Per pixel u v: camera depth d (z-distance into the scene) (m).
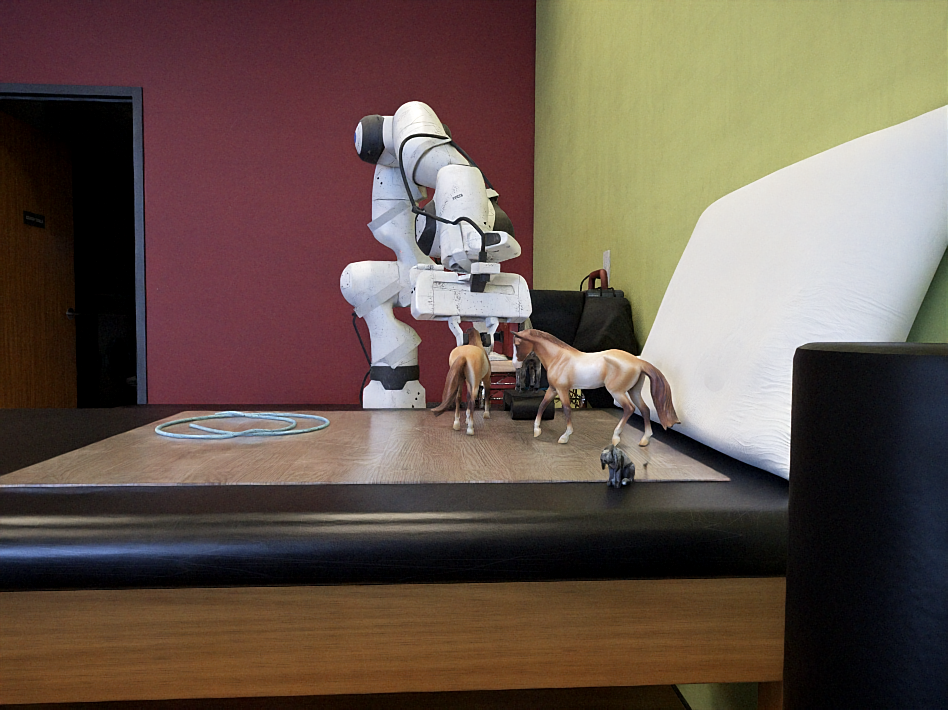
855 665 0.347
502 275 1.095
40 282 4.203
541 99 3.491
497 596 0.618
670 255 1.566
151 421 1.076
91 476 0.686
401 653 0.614
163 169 3.600
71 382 4.568
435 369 3.751
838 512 0.355
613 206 2.069
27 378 4.074
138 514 0.576
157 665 0.600
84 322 6.236
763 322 0.756
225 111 3.608
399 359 1.552
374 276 1.527
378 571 0.566
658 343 1.060
